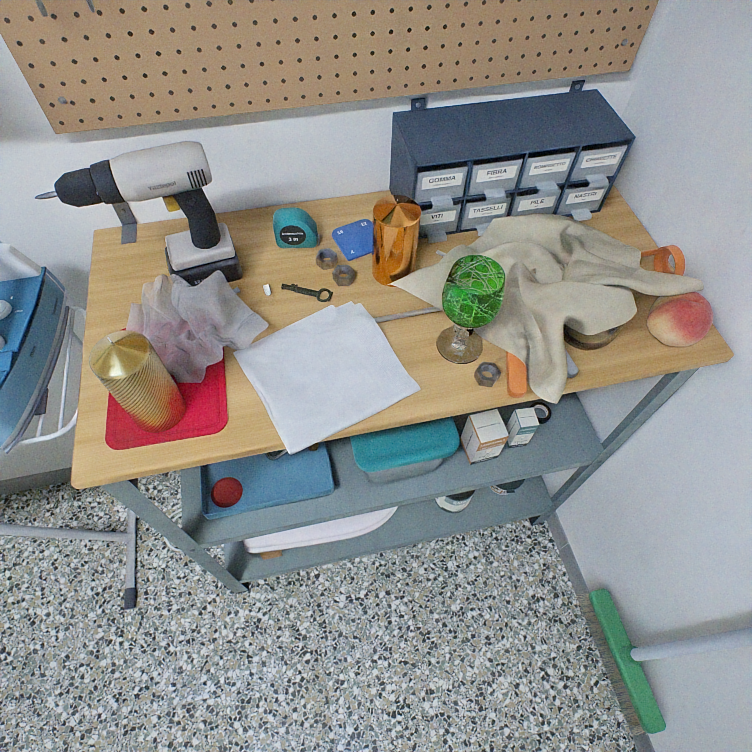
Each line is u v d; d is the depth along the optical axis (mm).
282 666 1331
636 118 881
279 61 693
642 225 894
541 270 777
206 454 655
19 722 1258
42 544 1482
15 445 732
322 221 885
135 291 795
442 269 771
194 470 1084
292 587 1432
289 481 1071
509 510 1425
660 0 760
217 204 883
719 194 744
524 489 1458
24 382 730
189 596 1416
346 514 1051
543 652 1357
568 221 823
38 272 795
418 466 1097
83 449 656
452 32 711
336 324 762
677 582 995
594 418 1185
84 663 1327
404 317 765
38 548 1476
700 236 791
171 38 643
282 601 1413
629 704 1149
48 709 1273
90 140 747
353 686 1310
